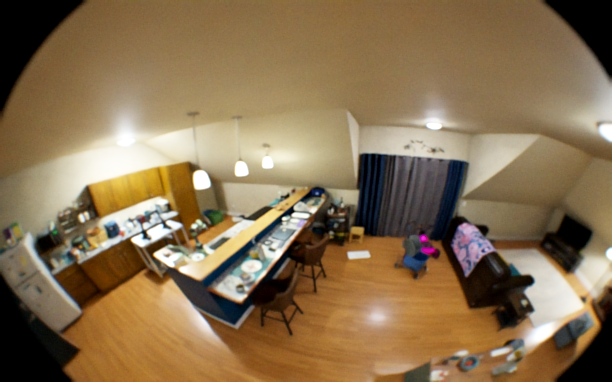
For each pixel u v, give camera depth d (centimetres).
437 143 299.4
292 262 315.0
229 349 134.2
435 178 316.1
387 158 330.2
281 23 28.1
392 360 118.8
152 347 101.9
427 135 300.0
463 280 210.7
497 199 282.9
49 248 76.1
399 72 59.9
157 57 30.2
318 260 234.1
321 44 41.1
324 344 152.0
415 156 308.7
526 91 35.6
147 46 22.2
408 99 105.3
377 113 179.8
